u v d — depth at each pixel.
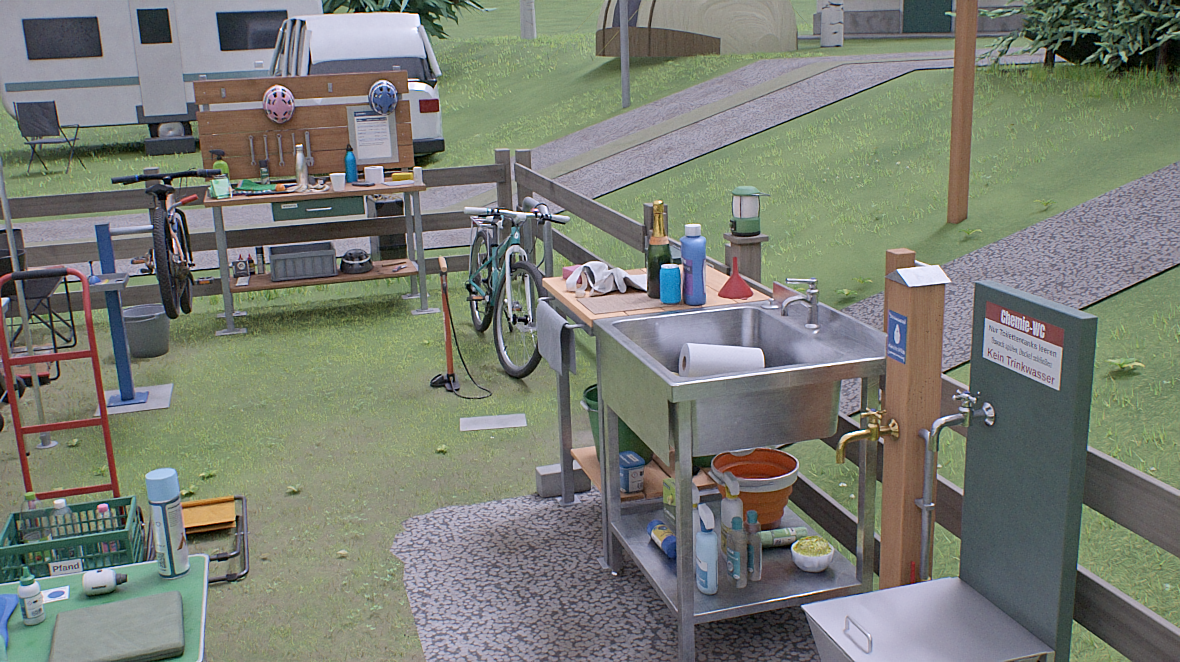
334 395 5.673
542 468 4.396
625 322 3.527
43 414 5.084
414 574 3.802
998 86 8.556
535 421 5.195
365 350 6.429
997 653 2.438
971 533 2.703
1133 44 8.546
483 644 3.360
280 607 3.620
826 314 3.349
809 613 2.628
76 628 2.240
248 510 4.357
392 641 3.397
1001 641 2.483
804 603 3.185
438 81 22.378
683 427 2.941
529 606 3.568
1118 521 2.417
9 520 3.792
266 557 3.965
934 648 2.466
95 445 5.095
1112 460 2.425
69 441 5.105
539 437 5.004
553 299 4.041
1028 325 2.413
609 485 3.641
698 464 4.040
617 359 3.344
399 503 4.371
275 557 3.963
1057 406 2.351
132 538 3.766
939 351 2.801
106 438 3.897
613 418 3.586
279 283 6.988
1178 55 8.436
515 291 7.690
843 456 2.842
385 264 7.349
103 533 3.668
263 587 3.754
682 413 2.930
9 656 2.200
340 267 7.232
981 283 2.560
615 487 3.647
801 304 3.500
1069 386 2.309
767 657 3.238
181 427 5.296
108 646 2.170
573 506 4.284
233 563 3.930
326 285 7.935
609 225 5.747
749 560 3.246
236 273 7.182
